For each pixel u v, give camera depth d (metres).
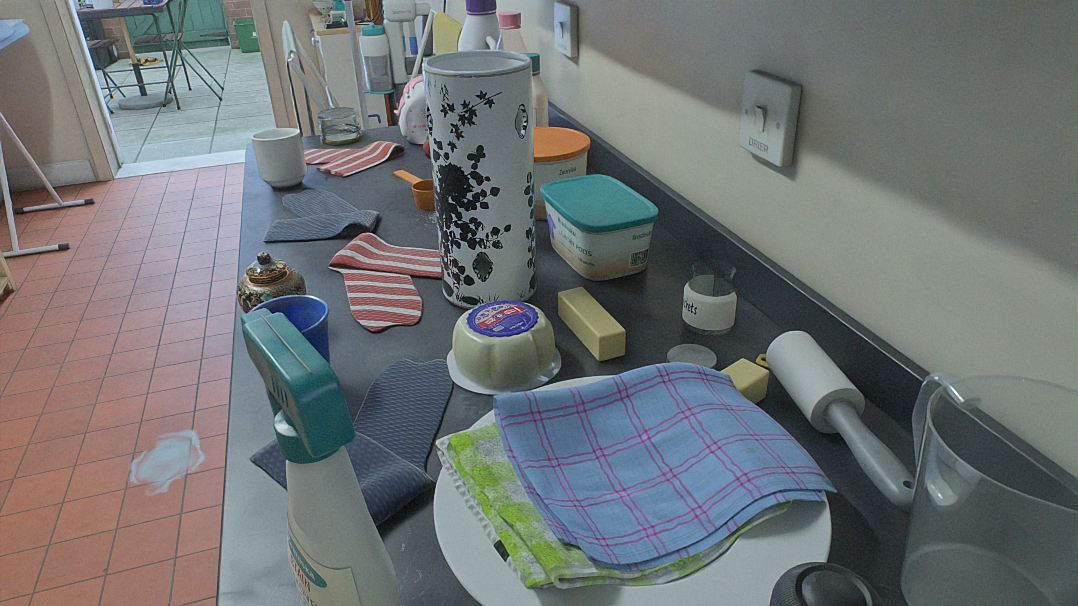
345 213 1.179
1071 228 0.515
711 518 0.547
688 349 0.793
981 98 0.564
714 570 0.510
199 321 2.728
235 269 3.098
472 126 0.792
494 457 0.577
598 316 0.822
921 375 0.660
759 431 0.613
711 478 0.569
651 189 1.114
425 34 2.160
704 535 0.540
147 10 5.126
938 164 0.614
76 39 3.940
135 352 2.557
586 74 1.323
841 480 0.634
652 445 0.611
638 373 0.646
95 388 2.377
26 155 3.447
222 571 0.573
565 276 0.981
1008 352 0.582
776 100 0.781
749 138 0.842
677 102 1.021
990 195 0.572
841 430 0.649
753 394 0.716
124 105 5.513
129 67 6.932
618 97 1.208
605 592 0.497
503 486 0.551
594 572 0.489
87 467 2.045
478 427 0.626
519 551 0.498
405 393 0.759
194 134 4.883
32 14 3.701
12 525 1.864
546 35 1.490
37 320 2.780
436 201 0.871
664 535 0.543
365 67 3.566
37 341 2.646
